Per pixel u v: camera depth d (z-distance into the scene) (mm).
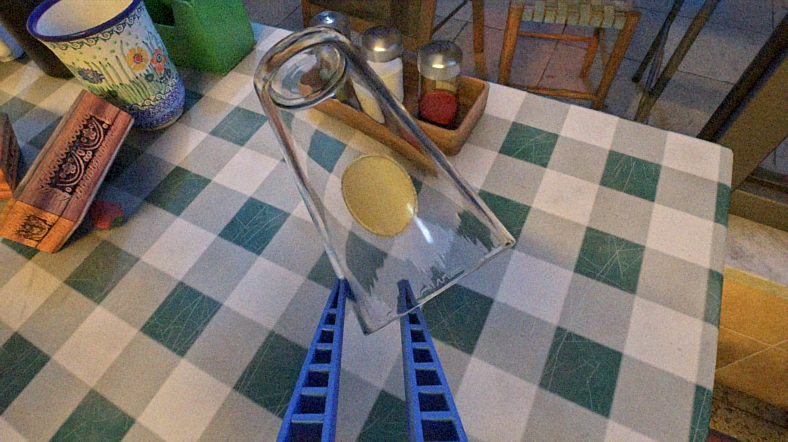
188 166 385
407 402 148
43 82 476
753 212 580
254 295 308
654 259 305
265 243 333
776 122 473
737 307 713
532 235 322
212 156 391
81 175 310
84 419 265
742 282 567
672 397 252
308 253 325
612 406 252
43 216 290
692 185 340
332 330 164
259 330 293
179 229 346
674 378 258
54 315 308
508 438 246
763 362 799
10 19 413
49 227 303
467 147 378
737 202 581
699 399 250
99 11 369
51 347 294
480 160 368
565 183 349
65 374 282
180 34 429
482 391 262
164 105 391
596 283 297
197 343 290
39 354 291
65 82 473
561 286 298
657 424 245
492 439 246
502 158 368
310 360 148
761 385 865
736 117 493
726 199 331
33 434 261
